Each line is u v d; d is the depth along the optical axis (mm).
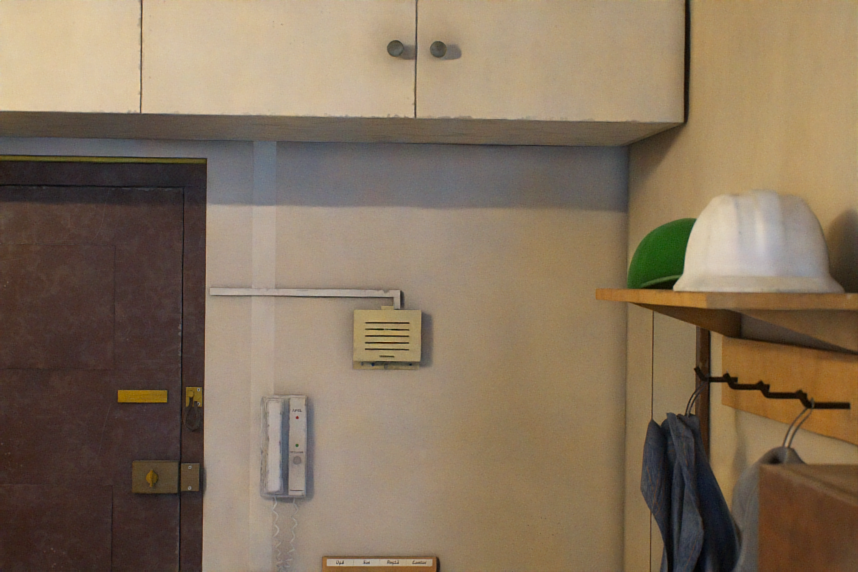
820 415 2759
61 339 4395
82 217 4400
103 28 3713
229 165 4418
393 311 4407
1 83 3700
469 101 3762
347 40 3745
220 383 4420
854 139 2677
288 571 4433
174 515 4418
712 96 3587
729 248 2593
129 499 4411
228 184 4418
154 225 4411
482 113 3764
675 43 3790
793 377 2909
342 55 3745
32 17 3703
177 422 4418
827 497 1734
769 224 2581
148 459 4413
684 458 3226
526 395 4469
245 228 4422
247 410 4424
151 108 3720
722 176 3495
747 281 2554
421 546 4454
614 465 4484
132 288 4409
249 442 4425
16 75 3702
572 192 4473
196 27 3725
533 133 4104
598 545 4482
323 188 4433
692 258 2653
